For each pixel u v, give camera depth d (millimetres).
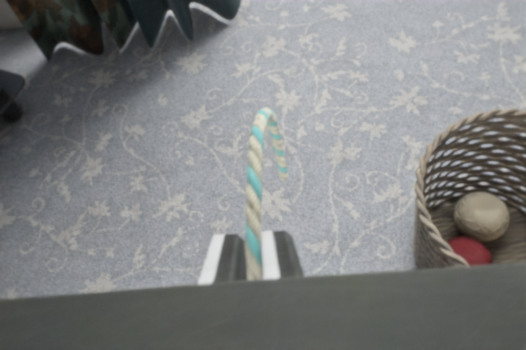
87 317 60
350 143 1004
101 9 1137
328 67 1123
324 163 987
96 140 1110
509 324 52
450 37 1115
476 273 64
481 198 811
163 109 1130
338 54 1139
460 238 797
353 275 65
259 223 123
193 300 62
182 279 900
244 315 57
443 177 819
